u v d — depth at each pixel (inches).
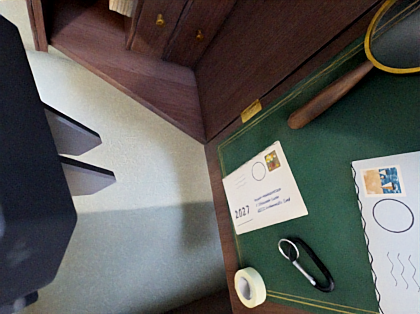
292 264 11.66
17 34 3.46
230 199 16.43
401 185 7.77
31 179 2.41
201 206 32.32
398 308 7.79
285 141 12.26
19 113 2.71
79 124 4.89
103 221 24.97
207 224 31.75
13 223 2.01
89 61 16.58
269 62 13.45
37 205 2.32
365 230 8.74
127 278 24.17
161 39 18.40
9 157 2.30
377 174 8.42
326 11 10.40
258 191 13.86
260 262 13.67
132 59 18.78
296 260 11.46
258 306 13.78
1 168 2.16
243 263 15.04
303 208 11.16
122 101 31.84
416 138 7.52
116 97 31.57
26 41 26.48
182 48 19.67
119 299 23.10
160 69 20.03
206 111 19.96
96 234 24.16
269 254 13.06
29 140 2.65
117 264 24.16
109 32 18.55
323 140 10.36
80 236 23.33
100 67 16.88
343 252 9.46
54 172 2.76
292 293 11.62
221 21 17.72
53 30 15.98
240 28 16.02
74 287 21.57
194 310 23.22
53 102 26.85
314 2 10.95
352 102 9.30
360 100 9.04
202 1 15.91
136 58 19.04
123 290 23.57
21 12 23.29
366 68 8.39
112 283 23.29
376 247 8.40
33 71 26.95
